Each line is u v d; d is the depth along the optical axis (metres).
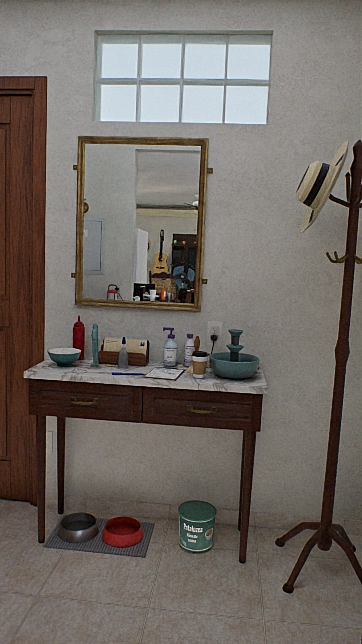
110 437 2.390
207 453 2.354
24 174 2.282
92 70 2.177
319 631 1.690
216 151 2.171
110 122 2.199
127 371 2.076
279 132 2.136
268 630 1.688
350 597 1.875
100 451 2.405
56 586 1.869
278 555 2.138
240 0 2.080
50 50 2.182
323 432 2.287
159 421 1.981
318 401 2.271
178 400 1.970
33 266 2.305
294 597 1.865
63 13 2.156
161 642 1.614
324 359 2.244
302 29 2.072
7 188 2.308
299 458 2.314
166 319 2.289
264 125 2.138
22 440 2.454
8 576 1.912
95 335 2.066
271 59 2.124
